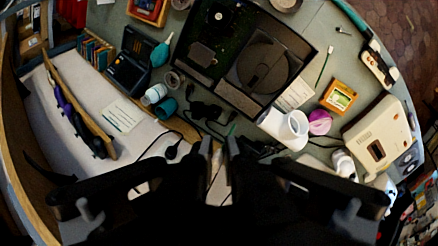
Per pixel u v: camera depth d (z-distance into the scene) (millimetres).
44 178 117
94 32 473
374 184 359
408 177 682
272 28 284
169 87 456
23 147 86
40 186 83
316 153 432
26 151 93
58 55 425
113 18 402
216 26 315
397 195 359
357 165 390
